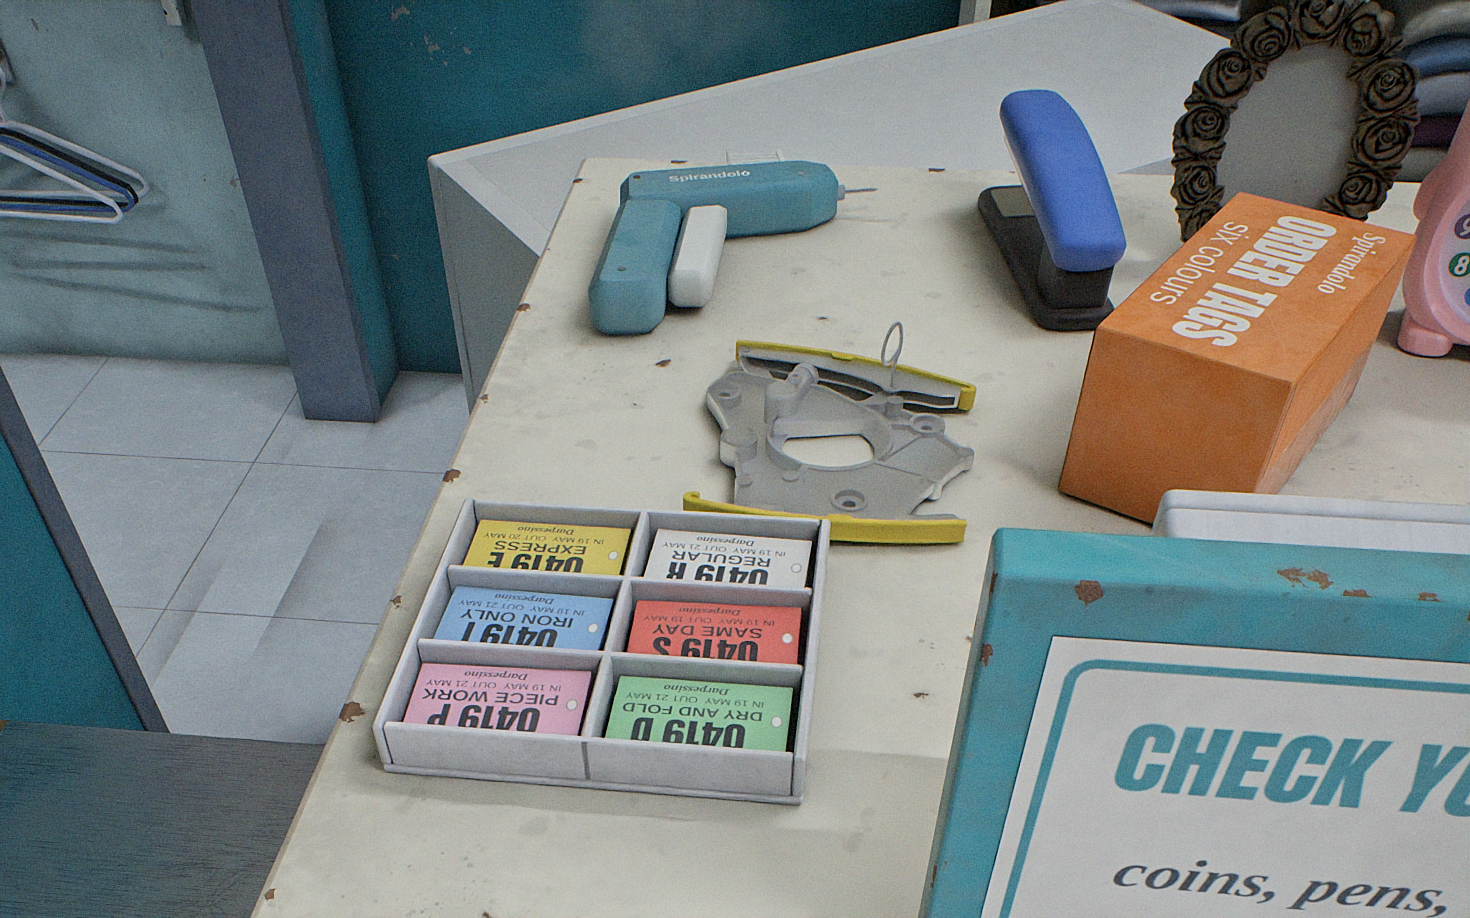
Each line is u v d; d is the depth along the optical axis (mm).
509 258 1031
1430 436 552
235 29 1793
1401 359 592
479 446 564
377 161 2078
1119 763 302
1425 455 543
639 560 480
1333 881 324
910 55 1220
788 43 1873
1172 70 1182
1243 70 595
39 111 2087
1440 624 262
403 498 2108
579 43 1908
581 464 554
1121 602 268
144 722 1583
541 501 537
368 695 464
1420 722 281
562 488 543
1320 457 544
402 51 1948
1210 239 516
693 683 440
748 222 675
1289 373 451
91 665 1467
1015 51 1220
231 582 1977
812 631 446
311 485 2137
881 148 1087
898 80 1182
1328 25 573
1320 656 271
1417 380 581
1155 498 506
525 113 1993
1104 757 301
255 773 1027
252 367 2384
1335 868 320
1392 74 574
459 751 425
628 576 468
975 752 306
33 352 2434
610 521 498
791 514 506
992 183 720
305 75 1860
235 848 977
